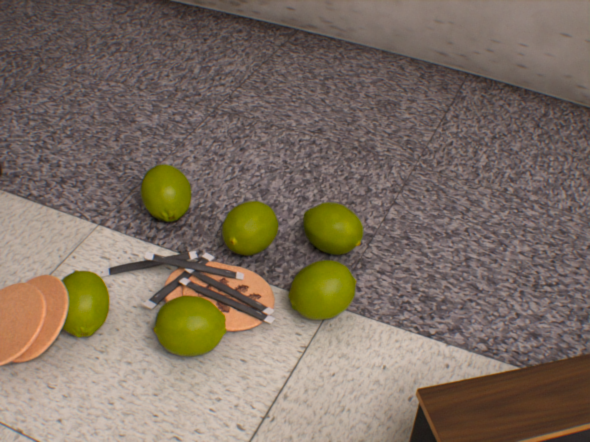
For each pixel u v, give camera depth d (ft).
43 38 4.644
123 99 4.161
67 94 4.176
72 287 2.850
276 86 4.333
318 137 3.989
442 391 2.289
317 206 3.289
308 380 2.847
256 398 2.772
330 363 2.912
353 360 2.928
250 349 2.939
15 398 2.688
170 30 4.771
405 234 3.475
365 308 3.130
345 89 4.352
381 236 3.456
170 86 4.278
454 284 3.259
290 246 3.374
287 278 3.230
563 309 3.181
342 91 4.334
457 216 3.589
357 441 2.659
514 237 3.504
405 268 3.314
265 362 2.897
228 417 2.703
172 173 3.363
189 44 4.645
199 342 2.787
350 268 3.295
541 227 3.568
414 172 3.818
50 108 4.067
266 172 3.748
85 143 3.847
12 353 2.732
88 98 4.154
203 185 3.648
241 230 3.176
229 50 4.612
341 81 4.414
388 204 3.623
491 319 3.120
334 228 3.216
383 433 2.689
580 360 2.400
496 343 3.026
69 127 3.944
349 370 2.892
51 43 4.598
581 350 3.016
